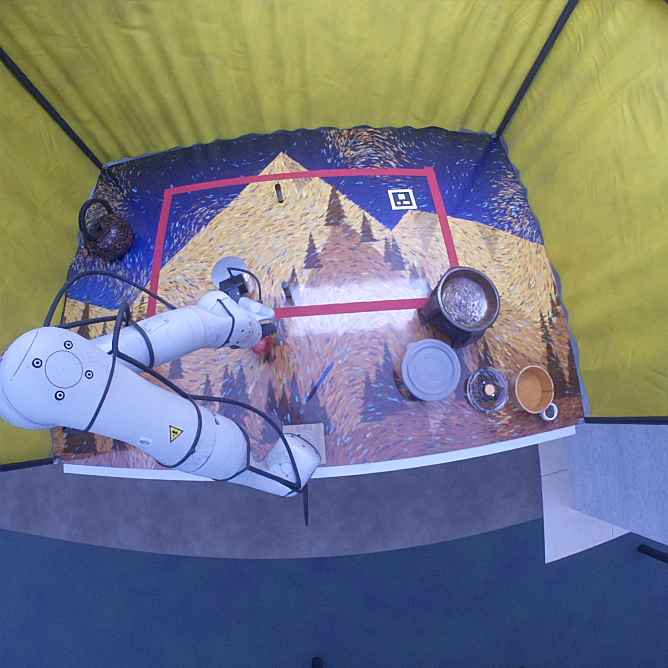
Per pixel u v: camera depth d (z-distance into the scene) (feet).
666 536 2.831
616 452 3.925
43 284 2.706
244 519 4.918
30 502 4.749
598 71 1.936
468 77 2.892
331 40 2.495
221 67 2.628
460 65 2.778
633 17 1.457
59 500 4.812
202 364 2.868
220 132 3.510
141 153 3.583
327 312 3.012
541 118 2.820
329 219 3.287
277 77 2.880
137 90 2.648
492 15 2.149
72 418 0.666
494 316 2.531
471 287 2.770
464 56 2.660
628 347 2.230
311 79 2.924
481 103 3.291
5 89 1.913
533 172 3.255
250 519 4.922
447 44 2.501
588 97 2.130
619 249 2.236
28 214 2.414
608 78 1.862
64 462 2.562
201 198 3.371
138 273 3.116
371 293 3.068
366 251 3.188
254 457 2.658
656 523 3.020
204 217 3.297
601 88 1.966
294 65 2.761
